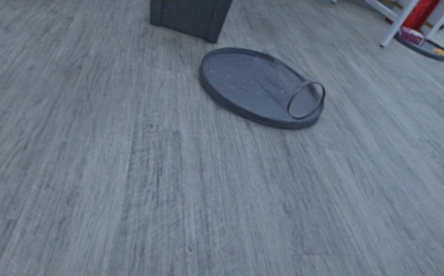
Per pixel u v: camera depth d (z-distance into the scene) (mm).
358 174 974
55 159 684
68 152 709
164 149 807
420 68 2089
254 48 1501
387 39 2157
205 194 734
